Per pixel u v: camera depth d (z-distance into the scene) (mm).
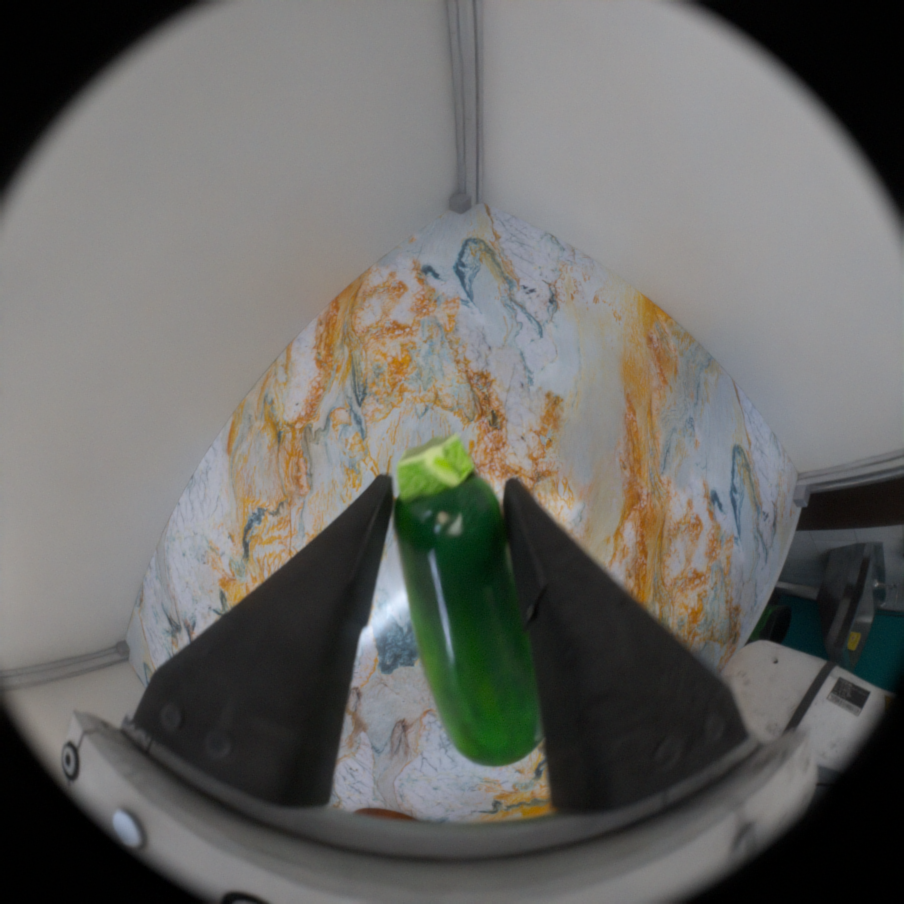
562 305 479
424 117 293
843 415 193
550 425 438
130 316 201
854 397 153
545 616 51
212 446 472
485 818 280
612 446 425
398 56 154
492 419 445
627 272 464
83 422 195
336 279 481
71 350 138
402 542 84
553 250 508
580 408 440
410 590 86
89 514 244
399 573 410
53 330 100
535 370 457
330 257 430
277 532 432
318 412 467
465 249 518
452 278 504
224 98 90
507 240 519
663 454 415
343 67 139
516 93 241
